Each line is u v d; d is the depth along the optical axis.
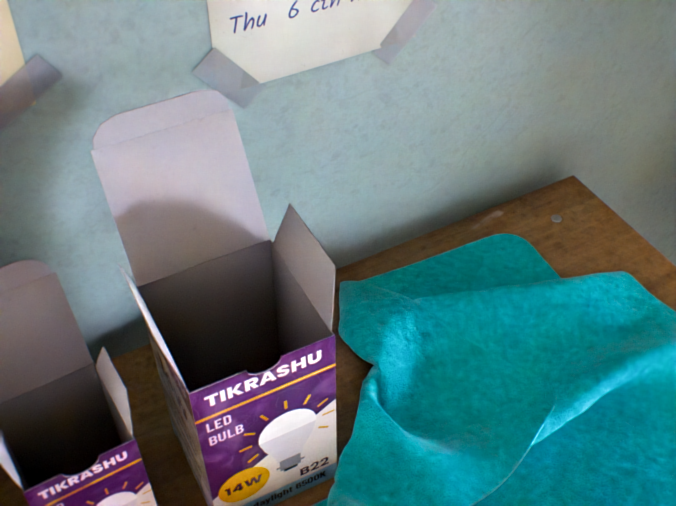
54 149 0.462
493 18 0.558
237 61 0.482
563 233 0.655
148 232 0.436
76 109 0.453
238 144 0.446
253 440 0.446
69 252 0.513
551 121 0.660
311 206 0.590
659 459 0.520
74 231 0.505
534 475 0.512
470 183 0.661
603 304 0.593
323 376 0.437
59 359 0.438
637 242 0.649
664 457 0.520
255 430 0.440
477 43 0.566
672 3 0.638
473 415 0.537
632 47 0.649
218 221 0.450
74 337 0.440
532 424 0.523
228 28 0.465
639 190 0.792
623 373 0.545
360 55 0.524
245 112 0.509
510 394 0.547
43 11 0.410
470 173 0.653
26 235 0.490
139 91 0.465
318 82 0.522
